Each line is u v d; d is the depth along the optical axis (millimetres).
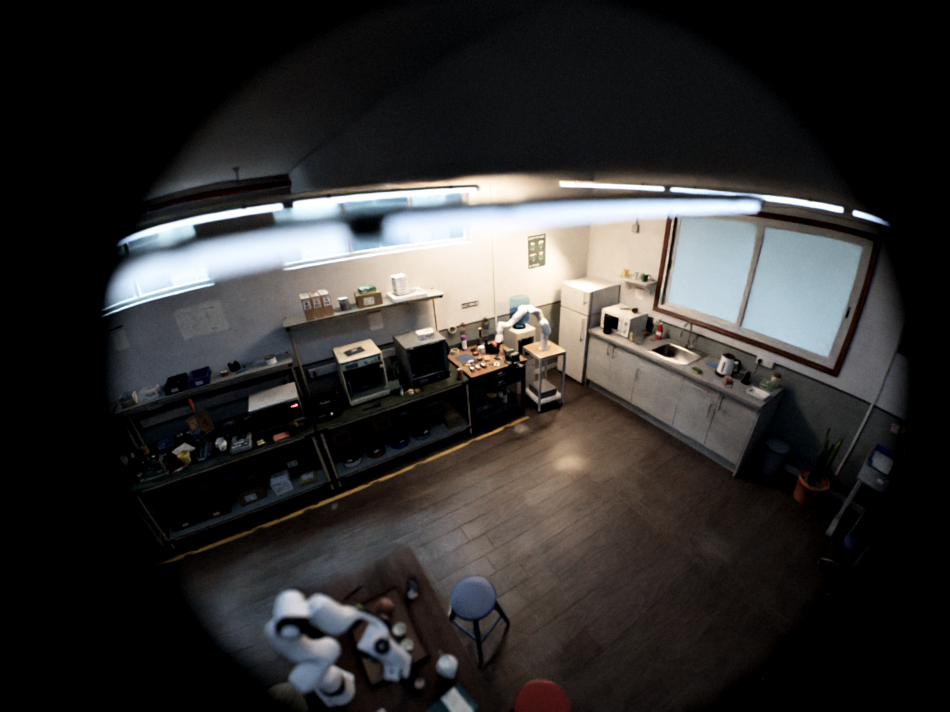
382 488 3539
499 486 3543
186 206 2486
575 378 5254
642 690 1957
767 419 3412
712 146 198
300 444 3874
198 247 360
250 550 2855
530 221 600
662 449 3955
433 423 4212
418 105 497
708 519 3095
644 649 2185
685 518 3124
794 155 163
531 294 4862
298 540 2978
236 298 2987
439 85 433
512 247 4397
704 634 2227
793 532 2877
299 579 2651
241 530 3033
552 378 5399
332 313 3273
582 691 1984
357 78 483
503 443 4112
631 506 3279
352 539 3009
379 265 3604
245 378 3288
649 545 2906
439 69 421
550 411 4648
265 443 2958
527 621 2402
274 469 3540
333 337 3632
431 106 466
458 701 1417
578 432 4259
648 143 233
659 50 201
